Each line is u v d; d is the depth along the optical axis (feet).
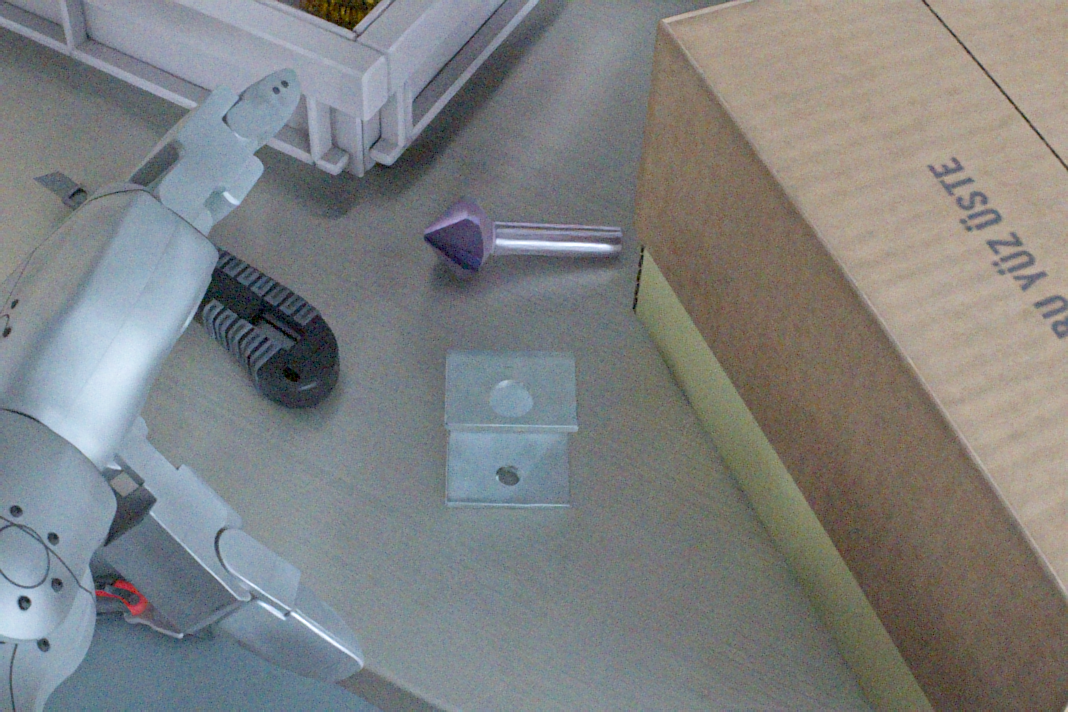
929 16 1.525
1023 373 1.260
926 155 1.405
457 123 2.017
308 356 1.722
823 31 1.501
